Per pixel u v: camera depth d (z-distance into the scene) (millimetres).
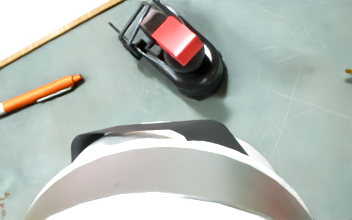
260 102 382
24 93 435
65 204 71
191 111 396
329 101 367
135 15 384
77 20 440
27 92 433
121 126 127
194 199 67
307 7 386
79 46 438
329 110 365
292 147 368
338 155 357
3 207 428
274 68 384
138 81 415
